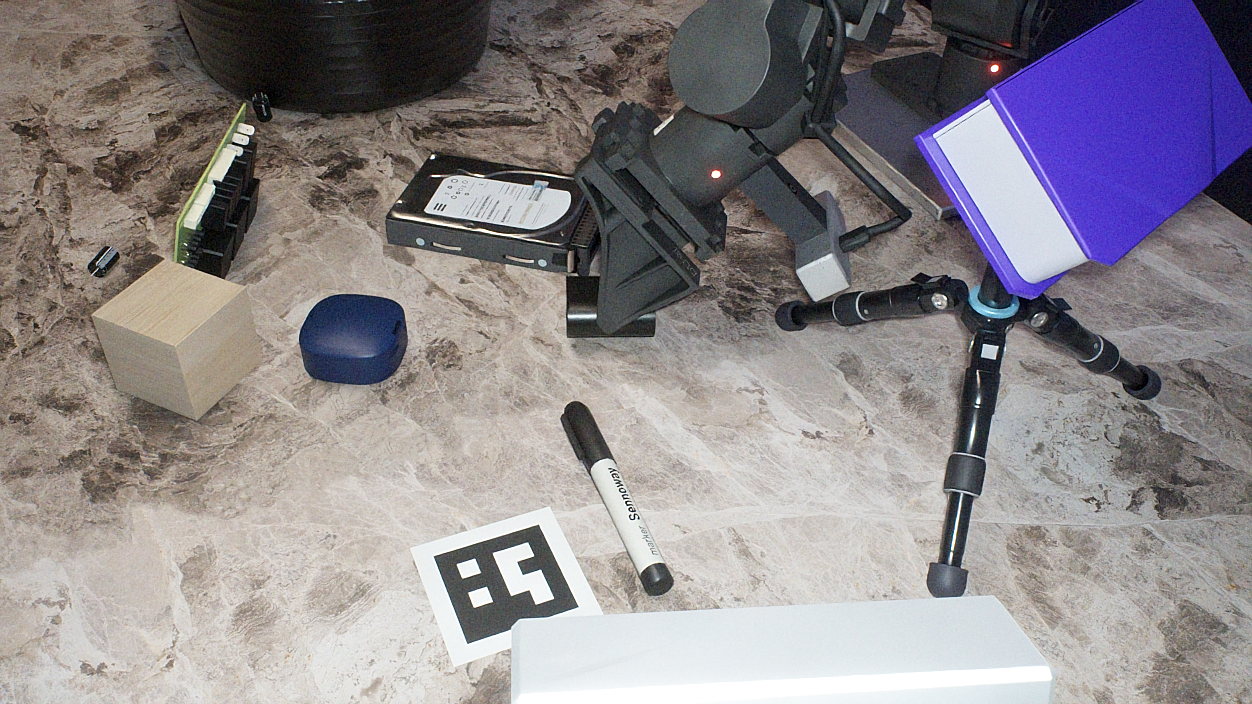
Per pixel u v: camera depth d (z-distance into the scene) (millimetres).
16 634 568
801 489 659
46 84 987
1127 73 523
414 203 826
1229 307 803
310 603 588
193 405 677
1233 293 816
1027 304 646
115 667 556
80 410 688
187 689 548
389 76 939
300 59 910
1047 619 596
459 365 730
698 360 742
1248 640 590
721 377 730
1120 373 699
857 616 204
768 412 707
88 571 599
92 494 639
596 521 636
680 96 588
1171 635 591
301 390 708
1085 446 693
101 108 960
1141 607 604
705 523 637
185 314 668
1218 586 616
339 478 654
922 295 662
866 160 937
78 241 817
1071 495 663
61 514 627
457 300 781
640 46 1080
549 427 691
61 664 556
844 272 669
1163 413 718
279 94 941
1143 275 829
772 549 625
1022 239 504
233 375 704
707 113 581
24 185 869
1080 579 616
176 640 569
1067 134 488
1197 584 616
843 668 188
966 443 606
